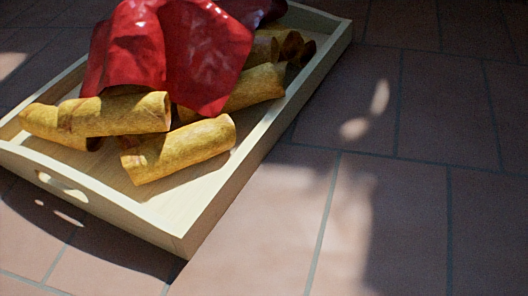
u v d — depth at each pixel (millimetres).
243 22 606
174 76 504
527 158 485
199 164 501
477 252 401
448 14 758
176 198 466
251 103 528
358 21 748
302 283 394
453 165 487
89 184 428
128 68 450
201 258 420
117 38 458
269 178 491
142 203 463
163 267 415
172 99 510
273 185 483
